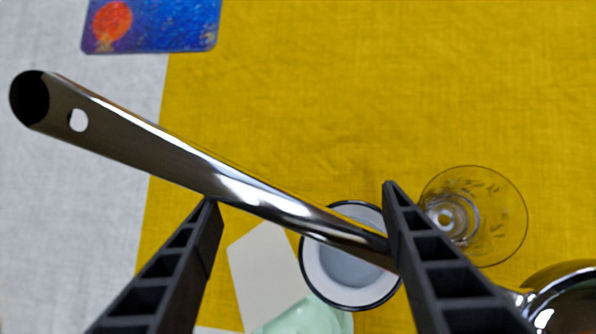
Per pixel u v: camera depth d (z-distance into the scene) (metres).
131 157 0.145
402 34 0.482
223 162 0.142
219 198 0.144
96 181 0.538
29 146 0.576
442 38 0.469
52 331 0.506
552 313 0.173
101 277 0.506
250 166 0.491
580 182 0.405
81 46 0.589
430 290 0.095
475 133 0.439
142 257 0.499
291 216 0.142
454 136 0.443
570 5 0.444
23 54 0.616
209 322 0.463
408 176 0.446
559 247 0.398
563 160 0.413
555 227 0.402
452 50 0.464
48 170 0.560
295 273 0.390
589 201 0.400
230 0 0.549
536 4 0.453
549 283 0.139
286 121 0.493
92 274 0.510
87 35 0.591
